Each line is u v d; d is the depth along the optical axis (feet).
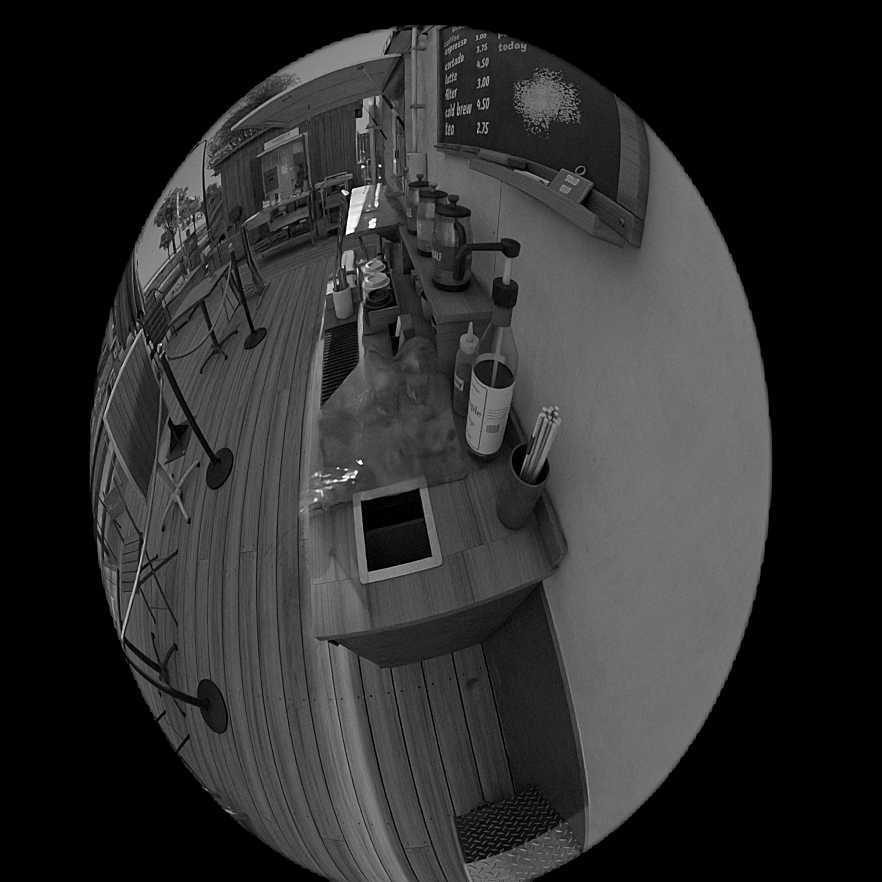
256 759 2.563
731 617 0.287
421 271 2.176
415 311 2.837
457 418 2.096
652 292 0.616
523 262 1.430
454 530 1.676
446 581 1.526
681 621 0.585
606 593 1.109
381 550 2.807
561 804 1.256
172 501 4.766
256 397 6.639
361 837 2.100
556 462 1.512
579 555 1.352
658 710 0.587
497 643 3.122
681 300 0.490
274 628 3.917
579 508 1.325
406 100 2.516
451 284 1.925
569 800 1.148
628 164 0.406
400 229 2.859
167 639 3.193
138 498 4.888
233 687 3.207
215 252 13.165
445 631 2.105
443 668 3.771
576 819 0.922
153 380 3.677
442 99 1.584
